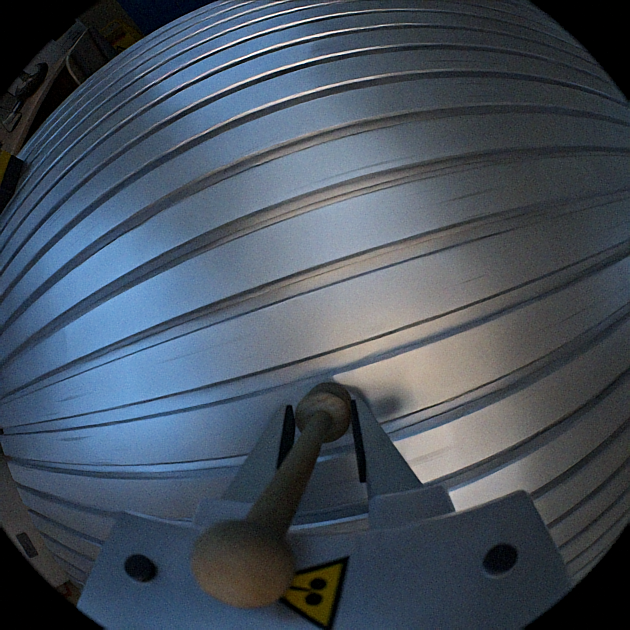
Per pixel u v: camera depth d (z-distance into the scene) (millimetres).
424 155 131
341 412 100
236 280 139
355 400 104
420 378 122
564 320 112
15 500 294
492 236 122
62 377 170
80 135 185
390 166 133
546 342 113
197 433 135
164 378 141
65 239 168
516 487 107
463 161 134
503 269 120
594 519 91
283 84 149
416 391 122
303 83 147
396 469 68
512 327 117
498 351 117
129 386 144
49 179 187
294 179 140
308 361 142
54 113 219
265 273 137
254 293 142
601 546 75
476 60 131
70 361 155
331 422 100
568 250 114
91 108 191
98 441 146
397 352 126
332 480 123
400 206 130
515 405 113
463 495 112
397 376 124
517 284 118
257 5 172
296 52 152
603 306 107
